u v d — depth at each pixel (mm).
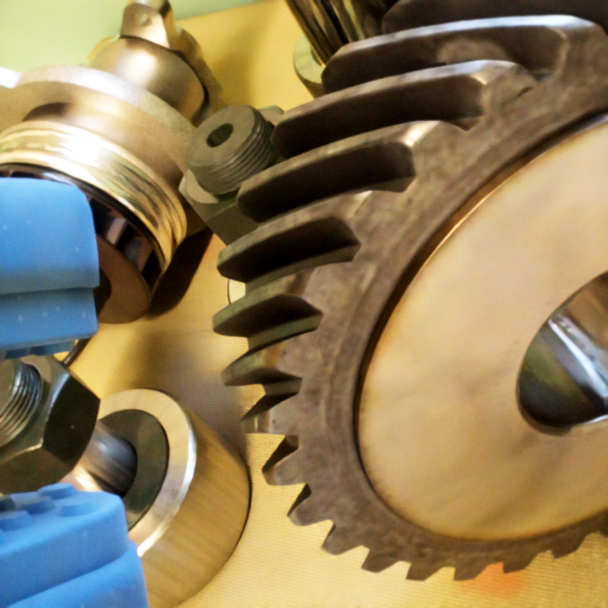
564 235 152
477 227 145
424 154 136
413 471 175
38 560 57
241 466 291
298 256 154
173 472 267
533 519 199
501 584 233
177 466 268
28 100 328
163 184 321
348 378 158
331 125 152
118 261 309
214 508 271
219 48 452
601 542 226
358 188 147
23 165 306
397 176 140
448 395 166
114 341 365
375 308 151
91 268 64
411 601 243
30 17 552
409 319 152
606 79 139
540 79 136
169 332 352
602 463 195
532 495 193
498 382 168
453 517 188
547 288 158
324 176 148
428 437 171
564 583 225
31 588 57
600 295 204
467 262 149
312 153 147
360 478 174
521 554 210
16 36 573
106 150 311
